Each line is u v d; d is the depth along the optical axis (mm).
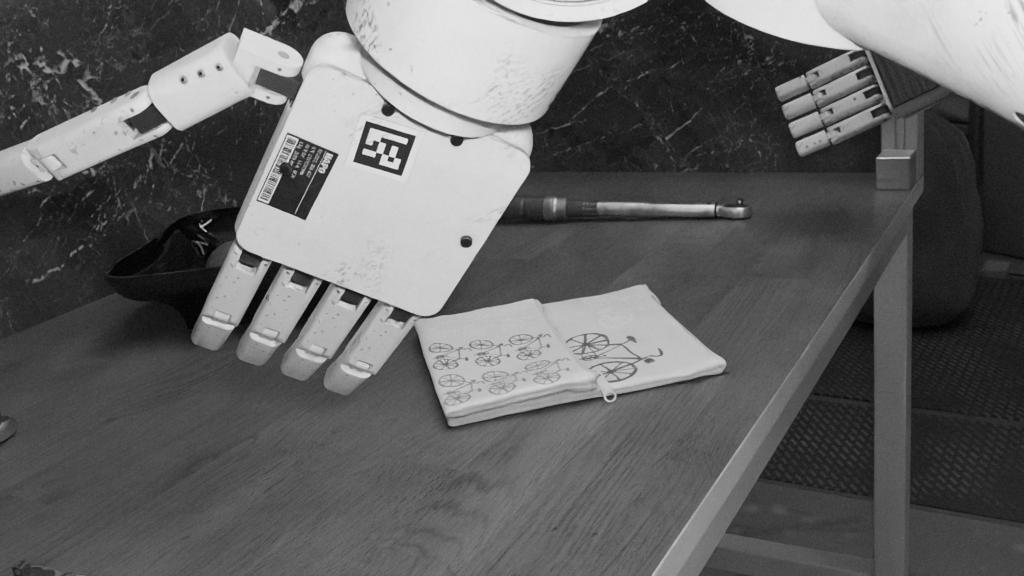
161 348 870
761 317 782
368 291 371
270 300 392
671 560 503
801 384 752
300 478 614
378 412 694
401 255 360
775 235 985
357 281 368
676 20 1234
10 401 790
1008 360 2241
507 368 707
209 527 570
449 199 345
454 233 354
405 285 369
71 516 599
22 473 663
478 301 895
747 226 1025
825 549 1734
